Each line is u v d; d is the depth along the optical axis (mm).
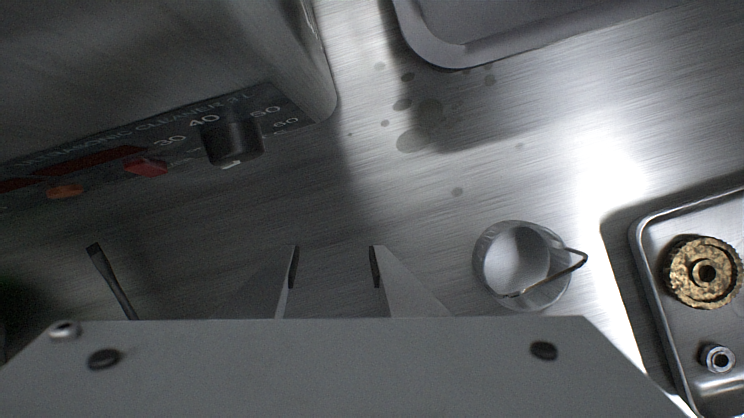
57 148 157
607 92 252
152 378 86
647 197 251
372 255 193
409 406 81
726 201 246
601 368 94
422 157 258
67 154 167
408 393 85
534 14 251
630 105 251
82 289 271
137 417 76
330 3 260
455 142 257
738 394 242
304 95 184
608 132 252
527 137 255
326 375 89
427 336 104
